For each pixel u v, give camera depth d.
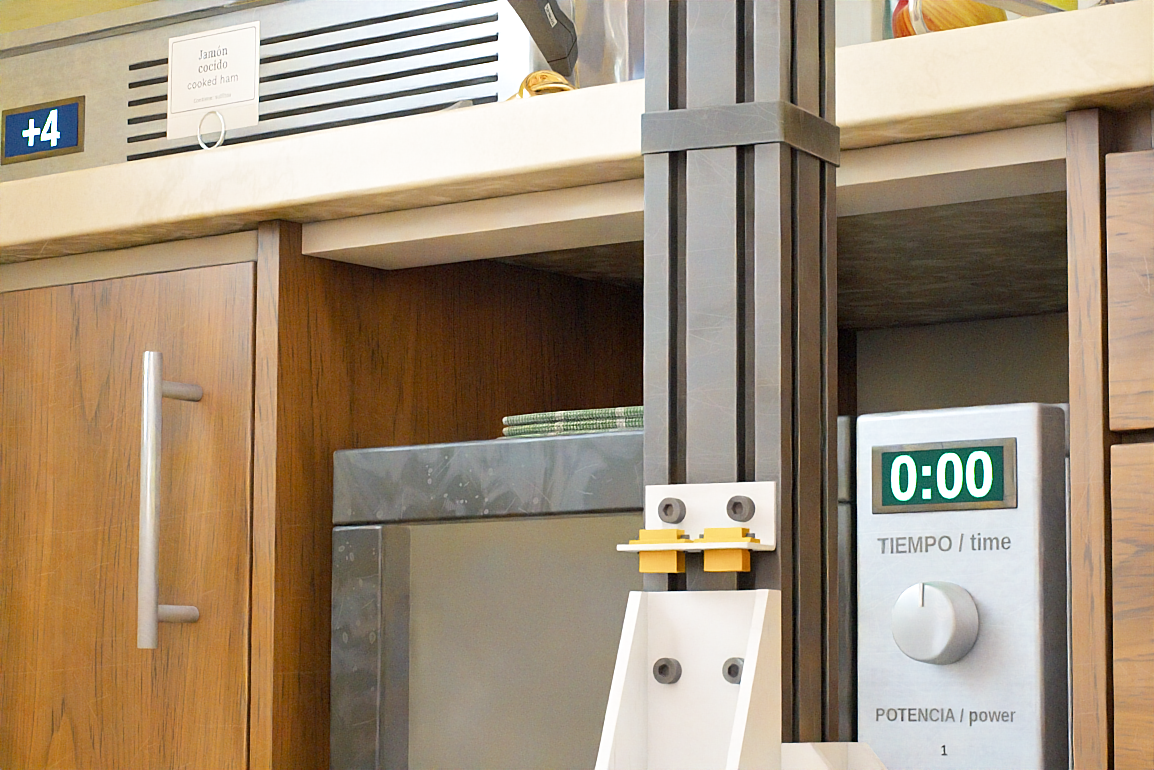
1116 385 1.379
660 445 1.173
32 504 1.845
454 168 1.608
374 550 1.687
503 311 1.893
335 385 1.761
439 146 1.617
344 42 1.934
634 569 1.899
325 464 1.750
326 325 1.758
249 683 1.718
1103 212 1.395
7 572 1.855
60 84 2.109
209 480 1.749
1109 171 1.391
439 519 1.660
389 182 1.638
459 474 1.652
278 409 1.721
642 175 1.586
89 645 1.802
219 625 1.734
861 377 2.223
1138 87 1.355
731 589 1.153
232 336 1.747
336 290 1.767
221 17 2.012
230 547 1.733
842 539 1.490
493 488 1.636
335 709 1.696
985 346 2.158
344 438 1.765
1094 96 1.375
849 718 1.479
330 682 1.701
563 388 1.938
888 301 2.066
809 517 1.172
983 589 1.436
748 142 1.165
